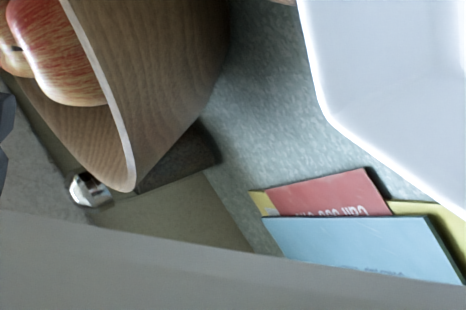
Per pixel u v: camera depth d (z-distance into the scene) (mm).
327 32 211
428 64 220
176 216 612
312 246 443
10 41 409
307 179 418
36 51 347
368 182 351
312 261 458
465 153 203
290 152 417
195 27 341
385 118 221
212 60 363
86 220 577
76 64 347
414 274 352
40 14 345
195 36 342
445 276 328
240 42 391
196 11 340
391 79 223
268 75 386
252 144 458
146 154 355
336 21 208
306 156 402
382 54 217
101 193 493
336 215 401
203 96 374
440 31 211
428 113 215
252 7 358
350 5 205
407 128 215
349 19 208
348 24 209
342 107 228
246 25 374
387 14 208
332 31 211
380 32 212
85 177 494
